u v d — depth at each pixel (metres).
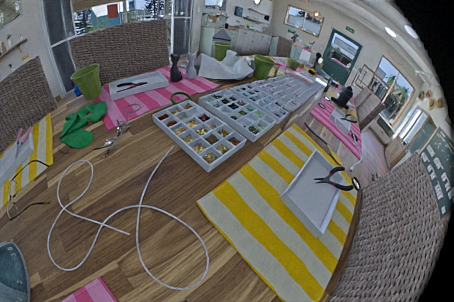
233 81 0.588
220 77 0.573
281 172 0.320
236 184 0.292
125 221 0.237
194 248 0.222
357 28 1.321
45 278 0.141
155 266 0.200
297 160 0.346
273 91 0.537
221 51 0.688
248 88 0.518
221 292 0.182
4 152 0.285
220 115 0.405
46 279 0.141
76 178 0.273
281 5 2.716
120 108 0.419
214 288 0.186
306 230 0.241
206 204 0.262
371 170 1.459
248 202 0.273
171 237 0.230
